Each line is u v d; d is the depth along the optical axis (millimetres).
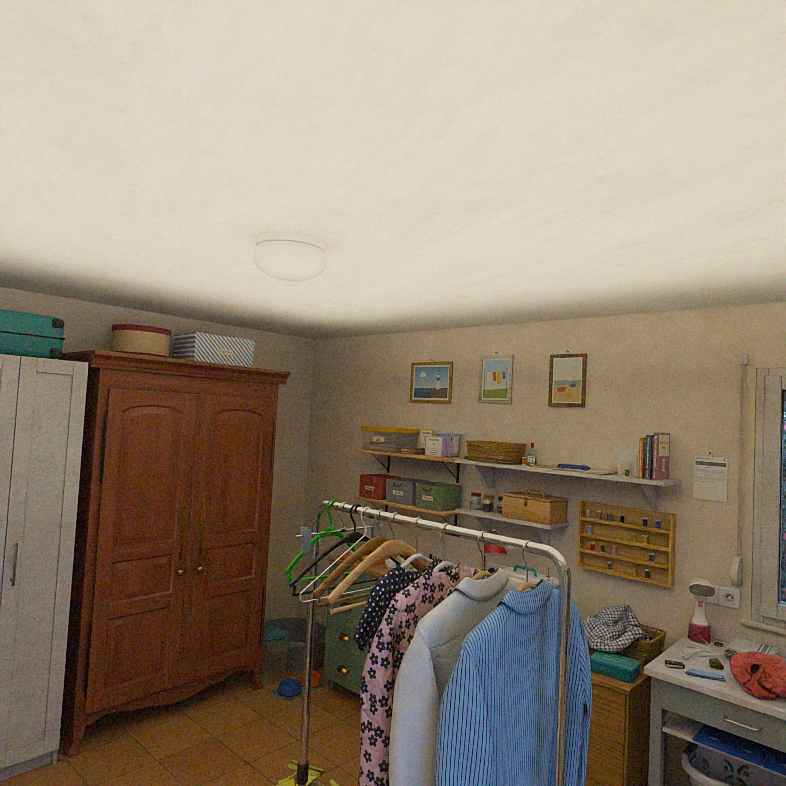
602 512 3153
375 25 919
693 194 1511
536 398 3477
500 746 1166
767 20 864
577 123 1186
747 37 903
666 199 1552
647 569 2964
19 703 2832
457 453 3776
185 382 3478
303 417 4842
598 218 1720
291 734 3346
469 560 3718
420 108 1159
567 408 3339
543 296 2807
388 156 1381
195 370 3501
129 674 3218
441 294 2880
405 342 4221
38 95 1184
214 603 3596
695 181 1432
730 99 1073
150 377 3323
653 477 2802
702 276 2300
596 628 2758
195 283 2918
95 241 2245
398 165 1427
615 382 3162
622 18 875
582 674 1407
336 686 3963
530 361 3522
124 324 3404
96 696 3090
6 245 2372
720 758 2578
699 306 2852
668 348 2989
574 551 3251
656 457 2800
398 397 4230
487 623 1169
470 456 3497
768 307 2702
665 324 3007
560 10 865
